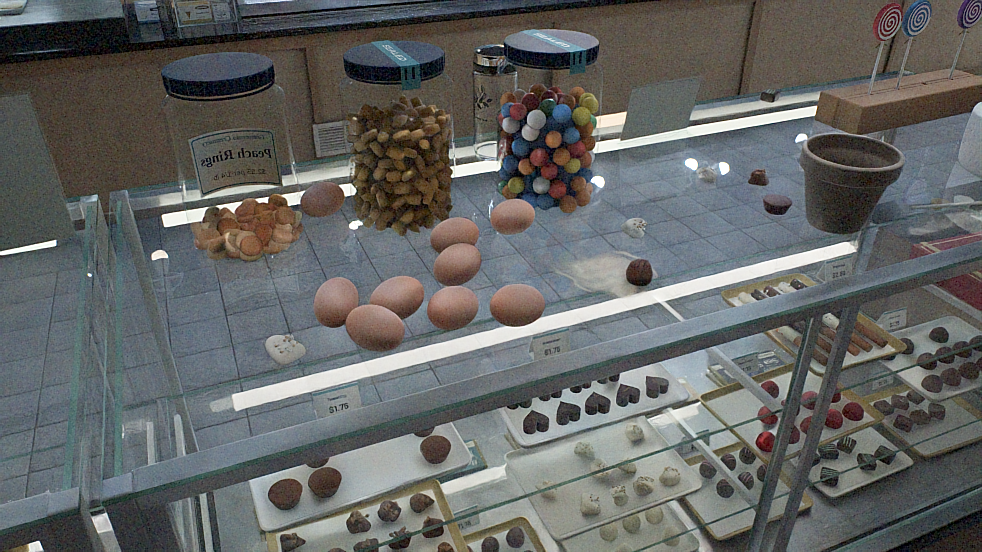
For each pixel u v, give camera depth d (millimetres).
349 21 3464
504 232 899
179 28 3353
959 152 1109
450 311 715
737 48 4441
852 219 894
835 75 4965
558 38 904
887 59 5076
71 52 3059
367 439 635
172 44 3192
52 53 3034
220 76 766
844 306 815
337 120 3685
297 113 3593
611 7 3962
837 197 878
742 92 4592
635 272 805
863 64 5017
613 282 820
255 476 606
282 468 613
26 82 3090
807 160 884
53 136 3225
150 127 3362
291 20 3484
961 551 1294
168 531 604
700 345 750
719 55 4414
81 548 573
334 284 737
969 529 1260
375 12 3628
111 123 3291
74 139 3263
